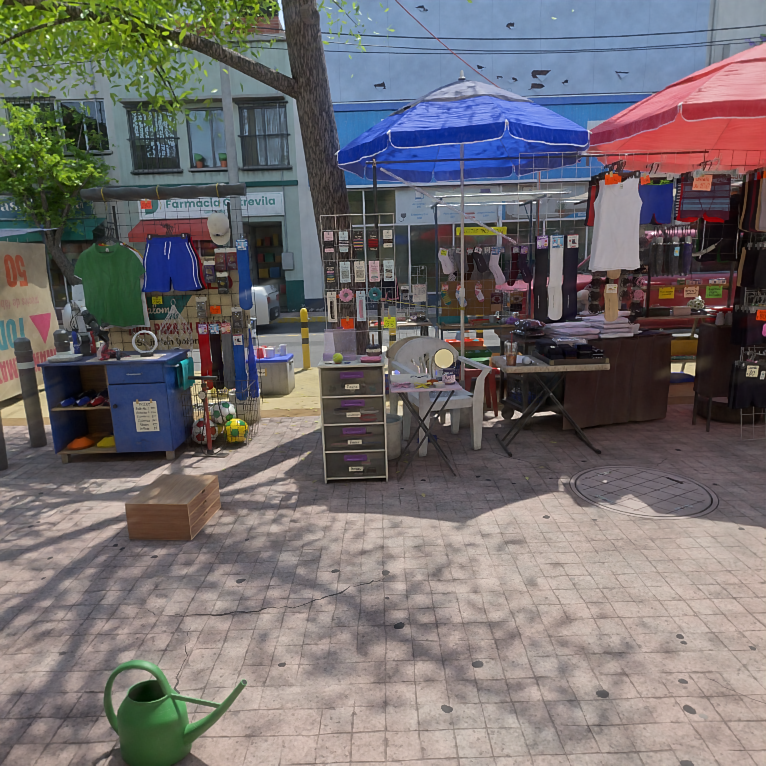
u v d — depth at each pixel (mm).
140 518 3022
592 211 3852
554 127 3808
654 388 4784
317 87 4449
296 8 4300
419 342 4588
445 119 3739
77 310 4399
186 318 4966
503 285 8795
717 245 4070
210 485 3279
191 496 3075
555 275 3929
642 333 4771
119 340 5002
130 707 1640
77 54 4251
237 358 4917
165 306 4943
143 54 3659
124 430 4210
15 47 4437
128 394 4153
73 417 4502
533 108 3990
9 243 6289
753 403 4181
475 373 5131
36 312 6715
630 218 3704
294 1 4289
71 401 4312
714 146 5640
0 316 6140
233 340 4883
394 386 3723
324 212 4676
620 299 4073
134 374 4097
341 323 3993
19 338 4554
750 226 3847
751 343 3985
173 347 4826
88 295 4724
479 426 4257
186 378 4382
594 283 3951
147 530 3033
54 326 7093
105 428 4725
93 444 4402
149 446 4237
